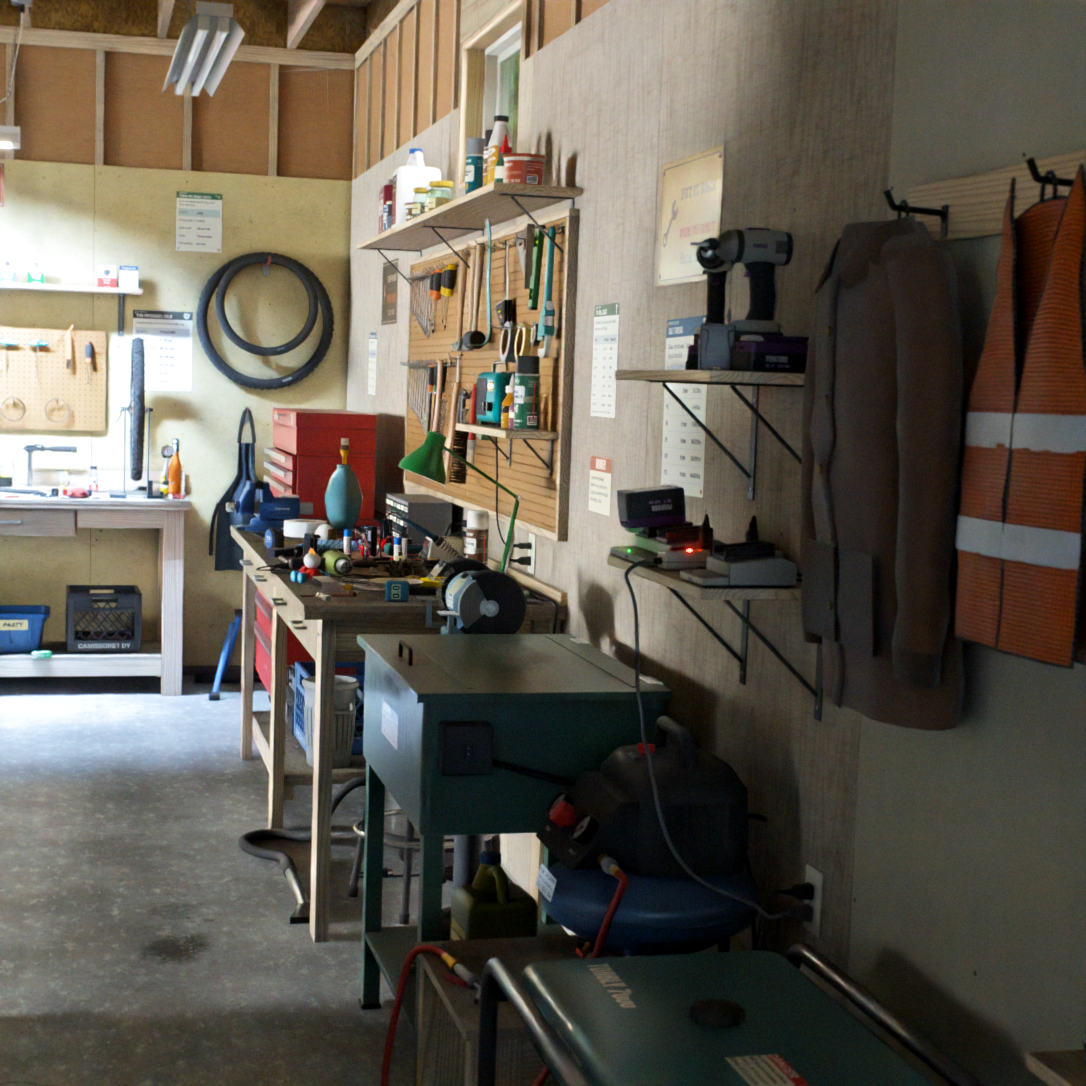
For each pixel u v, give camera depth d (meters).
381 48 7.972
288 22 8.509
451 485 6.136
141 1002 4.197
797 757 3.205
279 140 8.604
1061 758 2.341
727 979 2.614
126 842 5.610
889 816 2.837
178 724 7.507
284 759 6.068
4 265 8.174
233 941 4.671
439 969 3.238
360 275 8.390
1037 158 2.417
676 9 3.911
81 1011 4.125
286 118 8.602
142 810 6.023
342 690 5.919
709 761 3.219
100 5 8.379
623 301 4.274
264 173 8.601
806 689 3.168
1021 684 2.443
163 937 4.684
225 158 8.549
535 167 4.691
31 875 5.211
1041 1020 2.383
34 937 4.647
